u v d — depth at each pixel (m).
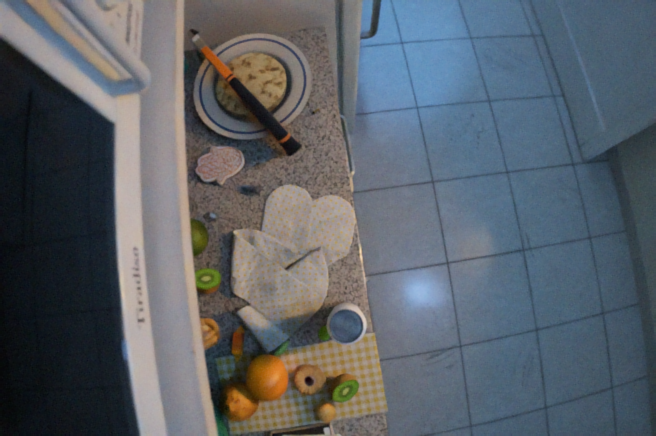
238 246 0.713
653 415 1.476
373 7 0.870
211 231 0.731
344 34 0.907
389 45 1.769
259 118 0.705
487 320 1.577
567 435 1.494
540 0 1.714
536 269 1.607
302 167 0.748
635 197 1.539
